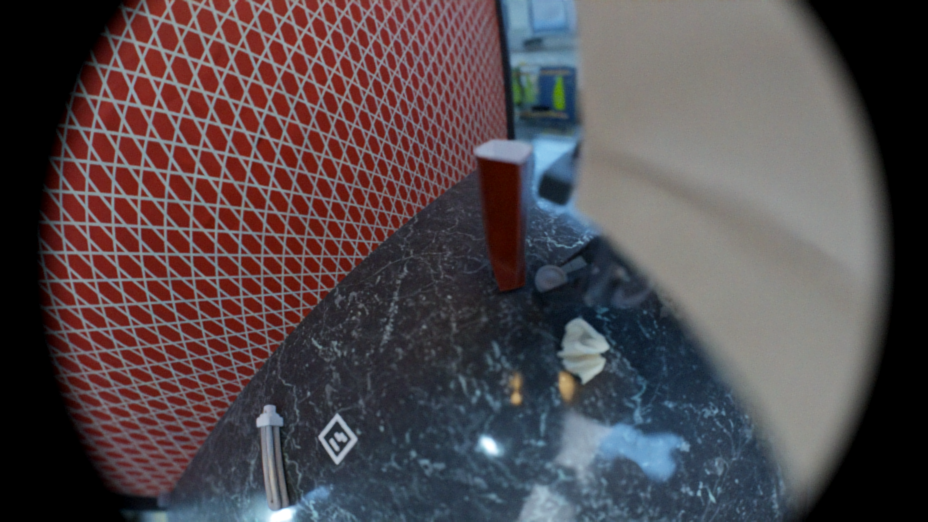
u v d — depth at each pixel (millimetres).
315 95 218
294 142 227
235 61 98
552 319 269
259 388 225
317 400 219
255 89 141
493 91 602
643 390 168
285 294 290
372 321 312
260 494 96
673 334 201
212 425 148
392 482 144
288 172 238
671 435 118
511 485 134
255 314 243
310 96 212
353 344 285
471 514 115
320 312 340
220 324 186
